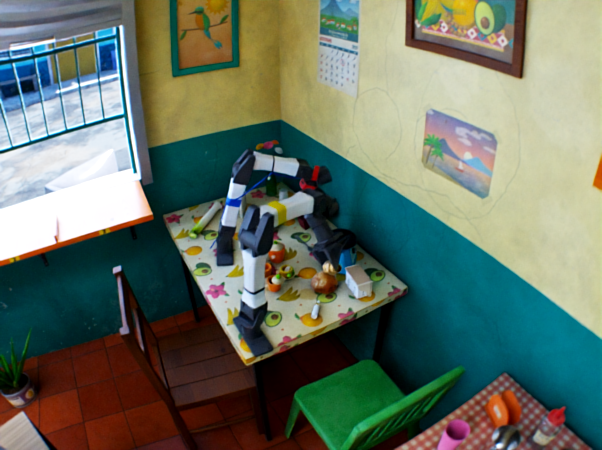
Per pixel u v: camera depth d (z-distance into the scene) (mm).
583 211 860
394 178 1540
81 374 1982
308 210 1323
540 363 1074
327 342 2322
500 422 997
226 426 1813
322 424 1411
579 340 927
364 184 1724
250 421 1849
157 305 2376
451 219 1328
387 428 1231
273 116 2212
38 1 1273
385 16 1307
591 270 865
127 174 2025
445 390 1232
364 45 1459
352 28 1485
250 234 1211
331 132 1837
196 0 1687
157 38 1690
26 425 1049
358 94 1586
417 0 1147
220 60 1905
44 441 1049
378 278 1661
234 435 1769
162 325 2395
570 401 975
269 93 2134
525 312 1111
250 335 1357
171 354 1662
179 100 1900
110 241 2032
